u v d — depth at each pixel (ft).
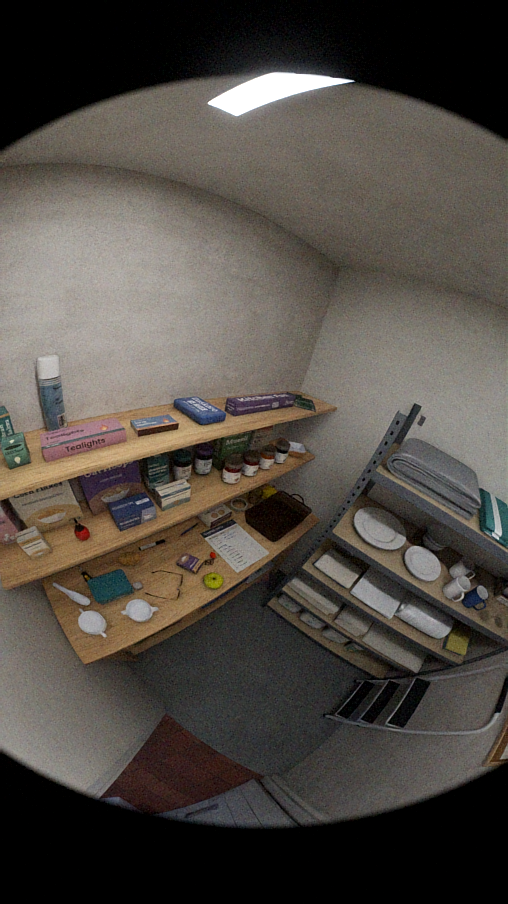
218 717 2.168
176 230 1.231
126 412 2.061
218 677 3.135
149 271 1.393
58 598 1.946
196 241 1.421
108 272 1.175
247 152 0.462
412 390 2.874
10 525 1.322
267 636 4.317
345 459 3.955
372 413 3.398
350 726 1.835
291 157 0.494
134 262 1.250
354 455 3.818
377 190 0.679
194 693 2.641
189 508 2.544
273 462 3.762
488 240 0.641
